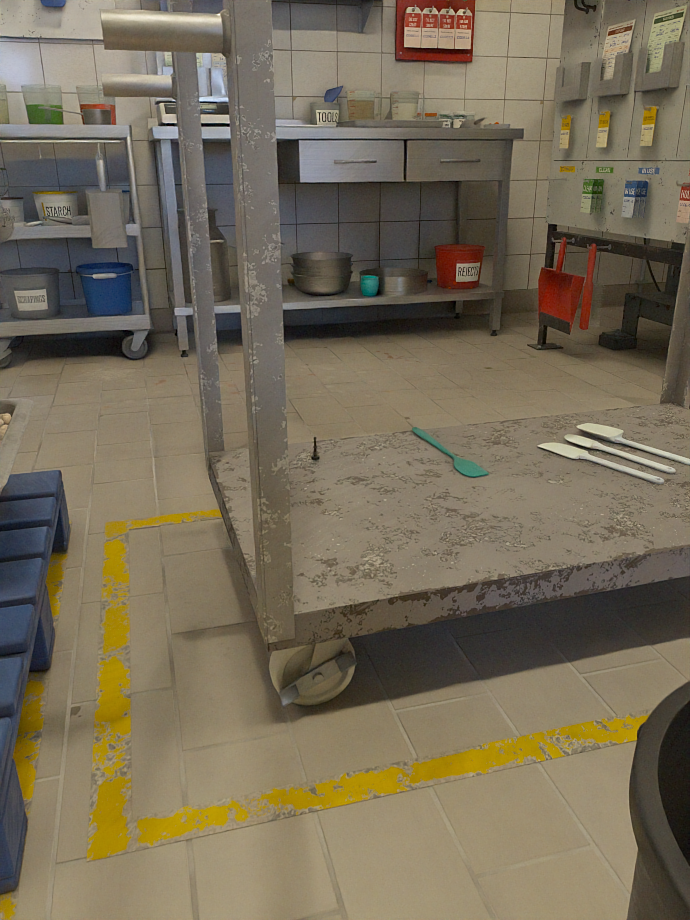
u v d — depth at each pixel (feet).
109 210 8.803
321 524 3.935
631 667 3.869
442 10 10.595
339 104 10.464
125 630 4.190
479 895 2.678
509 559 3.582
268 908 2.634
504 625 4.222
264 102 2.407
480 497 4.239
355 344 10.638
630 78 7.909
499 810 3.024
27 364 9.680
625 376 9.013
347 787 3.136
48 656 3.869
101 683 3.766
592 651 3.995
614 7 8.039
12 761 2.841
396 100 9.887
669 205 7.539
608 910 2.620
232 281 11.349
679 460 4.698
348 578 3.427
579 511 4.065
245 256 2.564
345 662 3.446
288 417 7.641
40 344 10.731
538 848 2.857
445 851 2.847
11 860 2.648
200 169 4.285
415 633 4.154
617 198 8.331
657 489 4.329
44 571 4.023
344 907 2.641
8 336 9.276
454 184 11.705
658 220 7.720
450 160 9.719
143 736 3.422
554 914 2.608
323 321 11.952
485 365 9.522
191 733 3.439
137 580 4.693
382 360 9.785
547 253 9.965
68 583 4.663
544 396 8.274
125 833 2.927
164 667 3.886
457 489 4.343
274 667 3.464
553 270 9.518
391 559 3.588
